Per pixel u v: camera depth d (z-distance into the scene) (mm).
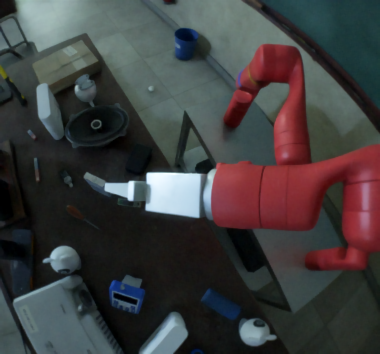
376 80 861
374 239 134
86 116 790
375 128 994
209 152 1054
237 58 1882
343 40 941
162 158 812
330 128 1324
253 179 217
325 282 770
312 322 1207
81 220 705
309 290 760
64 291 522
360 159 158
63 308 498
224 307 562
